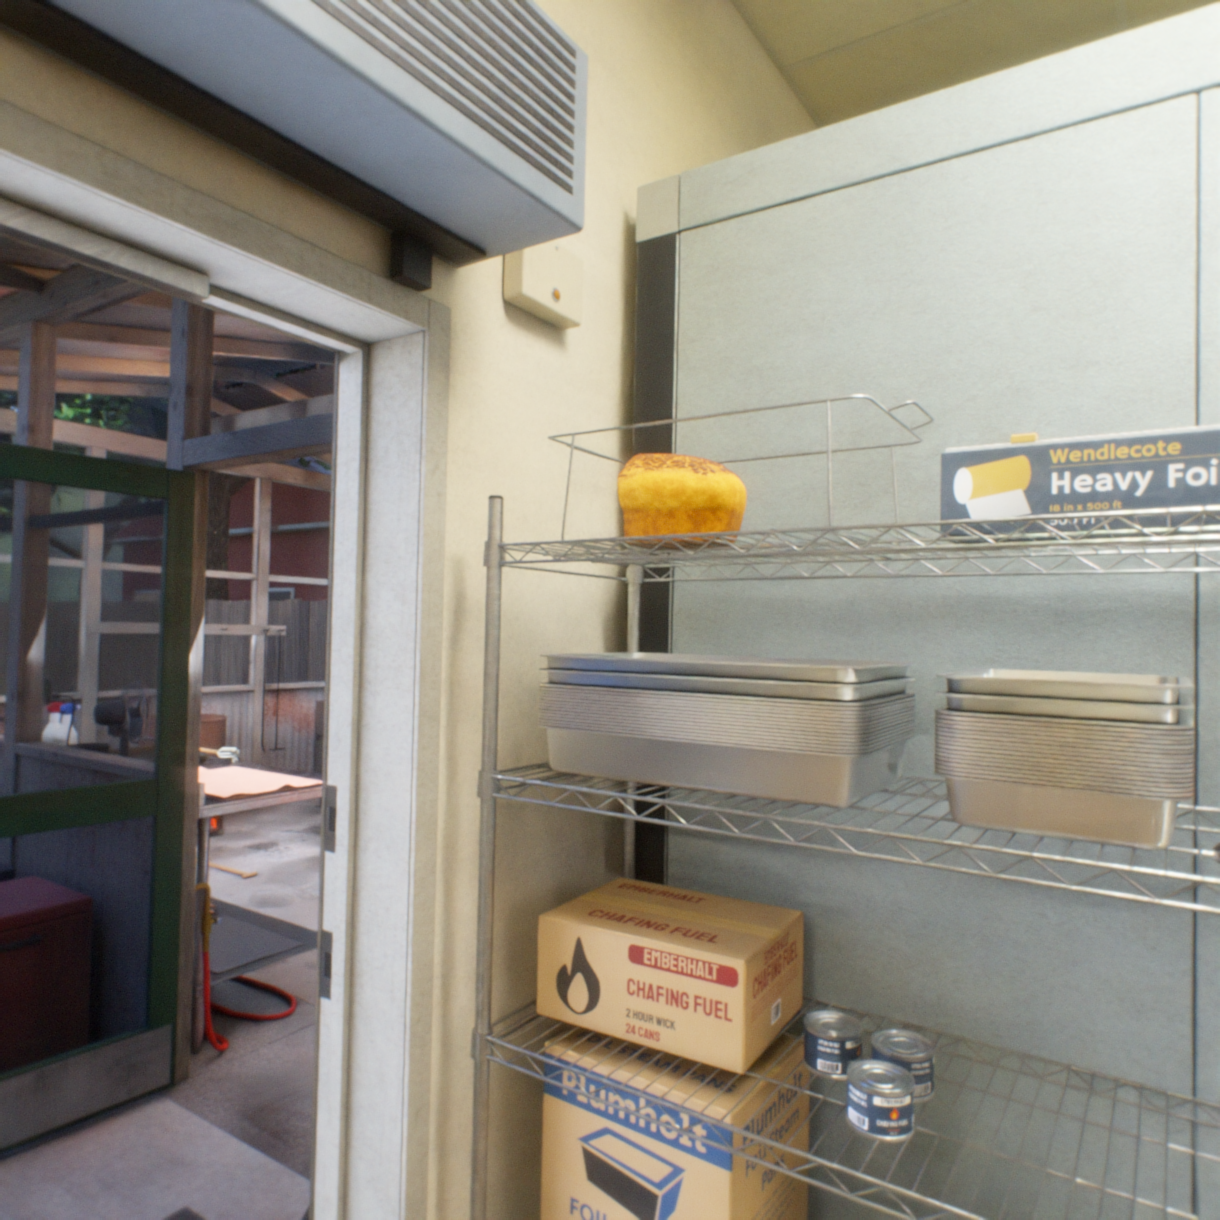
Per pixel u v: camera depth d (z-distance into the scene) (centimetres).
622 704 126.6
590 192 172.4
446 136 102.4
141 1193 231.7
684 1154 123.0
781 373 158.8
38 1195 230.0
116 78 91.1
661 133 196.1
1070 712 95.9
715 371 166.3
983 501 109.7
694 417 122.6
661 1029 128.1
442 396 136.1
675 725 121.8
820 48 243.9
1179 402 124.6
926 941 141.4
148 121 98.2
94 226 101.1
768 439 159.8
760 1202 126.3
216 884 507.9
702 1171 121.3
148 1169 241.9
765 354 160.7
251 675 716.9
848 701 110.8
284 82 92.4
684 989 126.5
